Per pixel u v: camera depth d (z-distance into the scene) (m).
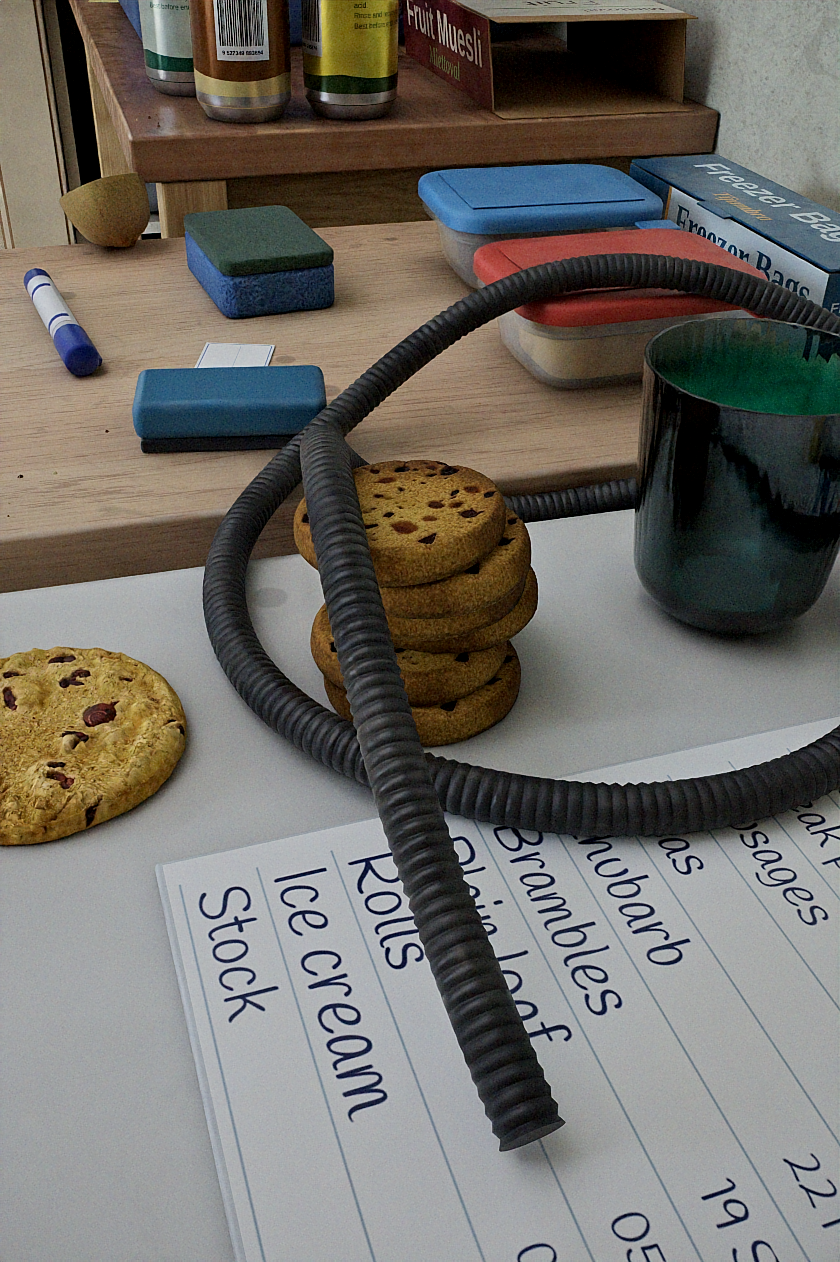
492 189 0.681
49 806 0.325
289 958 0.292
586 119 0.850
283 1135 0.254
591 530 0.473
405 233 0.780
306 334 0.634
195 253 0.682
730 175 0.721
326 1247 0.234
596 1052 0.272
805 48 0.771
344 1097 0.261
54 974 0.292
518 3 0.866
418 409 0.561
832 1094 0.264
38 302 0.631
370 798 0.345
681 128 0.874
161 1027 0.280
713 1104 0.262
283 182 0.829
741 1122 0.258
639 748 0.366
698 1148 0.253
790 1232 0.239
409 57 1.020
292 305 0.656
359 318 0.654
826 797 0.343
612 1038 0.275
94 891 0.314
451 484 0.361
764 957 0.295
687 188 0.695
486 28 0.820
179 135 0.780
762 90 0.824
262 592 0.431
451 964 0.259
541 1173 0.248
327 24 0.784
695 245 0.605
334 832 0.327
